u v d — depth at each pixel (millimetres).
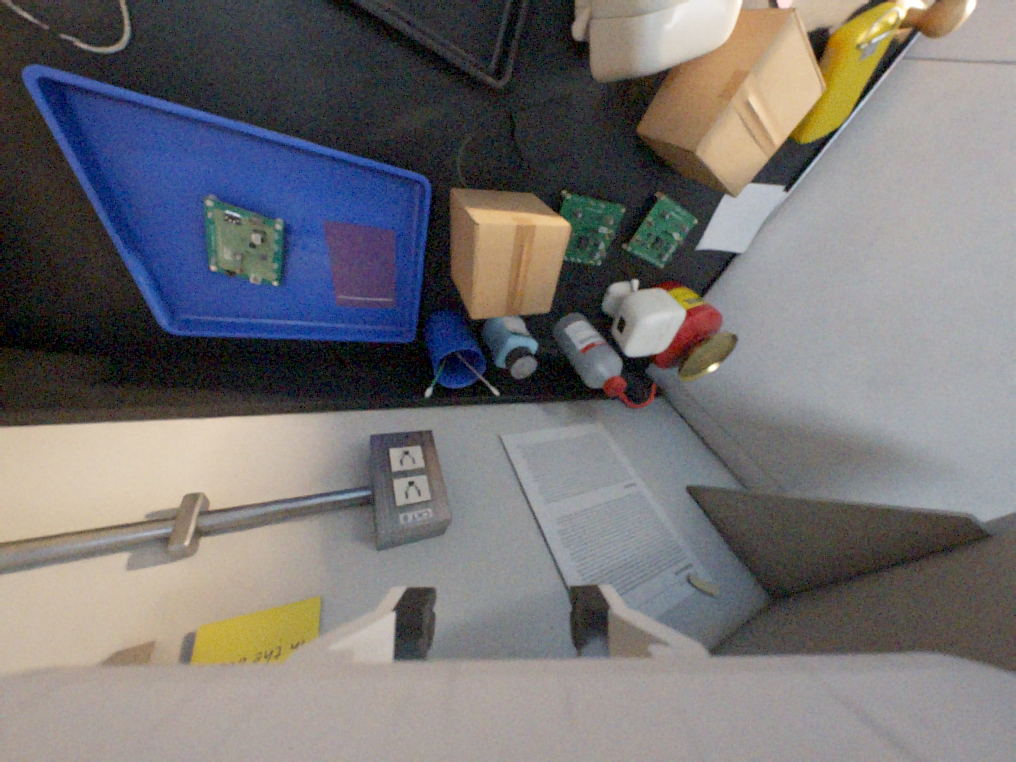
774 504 418
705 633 359
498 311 353
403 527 285
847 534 357
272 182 279
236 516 265
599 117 337
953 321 381
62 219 252
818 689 52
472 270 308
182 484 286
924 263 399
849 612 263
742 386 587
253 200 283
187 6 204
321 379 399
